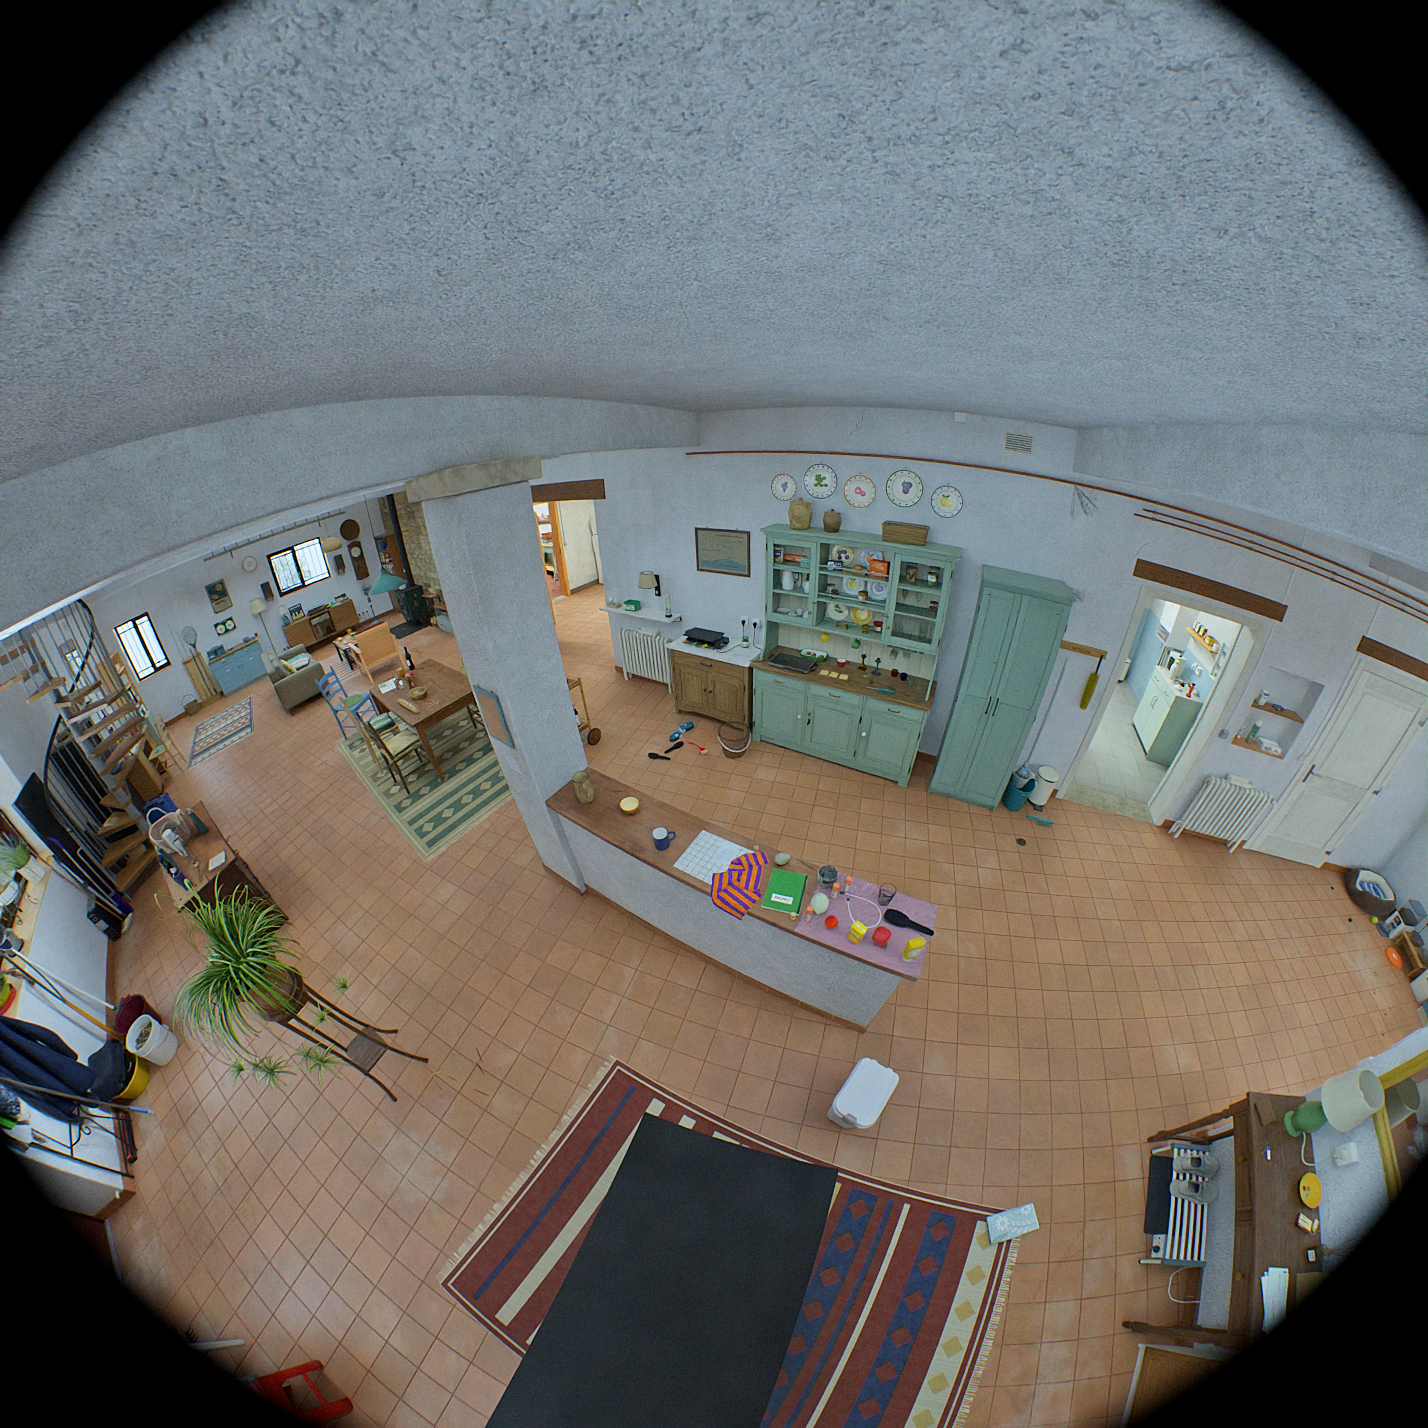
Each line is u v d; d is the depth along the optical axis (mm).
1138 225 229
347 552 7647
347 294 404
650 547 4582
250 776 3741
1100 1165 979
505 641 1929
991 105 149
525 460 1696
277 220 181
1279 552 1554
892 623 3311
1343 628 1358
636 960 2443
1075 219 274
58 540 314
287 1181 812
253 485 806
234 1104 1022
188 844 1898
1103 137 132
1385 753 1229
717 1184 796
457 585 1798
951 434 2655
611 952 2486
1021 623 2598
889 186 320
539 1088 1687
